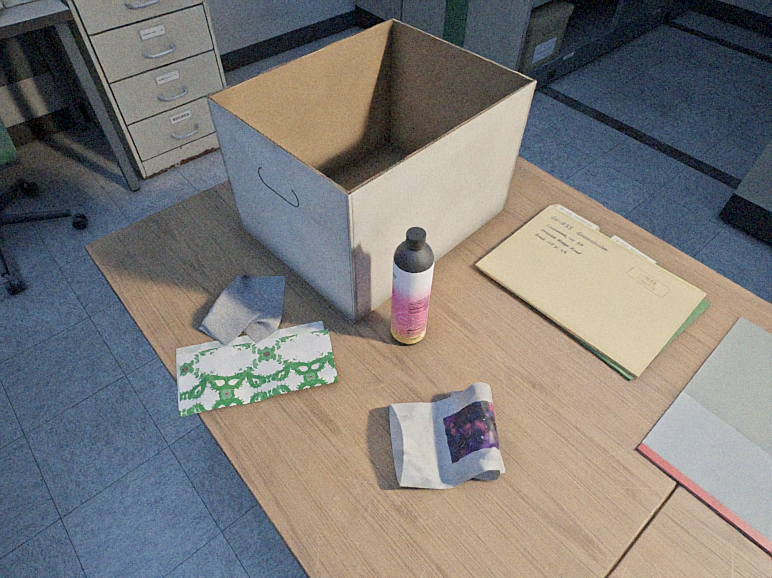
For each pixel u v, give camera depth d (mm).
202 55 2064
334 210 635
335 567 571
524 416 690
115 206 2121
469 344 764
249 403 699
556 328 785
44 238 1998
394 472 640
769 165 1851
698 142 2453
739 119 2585
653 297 811
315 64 830
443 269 861
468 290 832
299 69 812
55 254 1943
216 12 2617
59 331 1716
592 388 718
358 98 946
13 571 1256
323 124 919
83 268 1898
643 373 735
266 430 674
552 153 2386
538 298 808
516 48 2416
